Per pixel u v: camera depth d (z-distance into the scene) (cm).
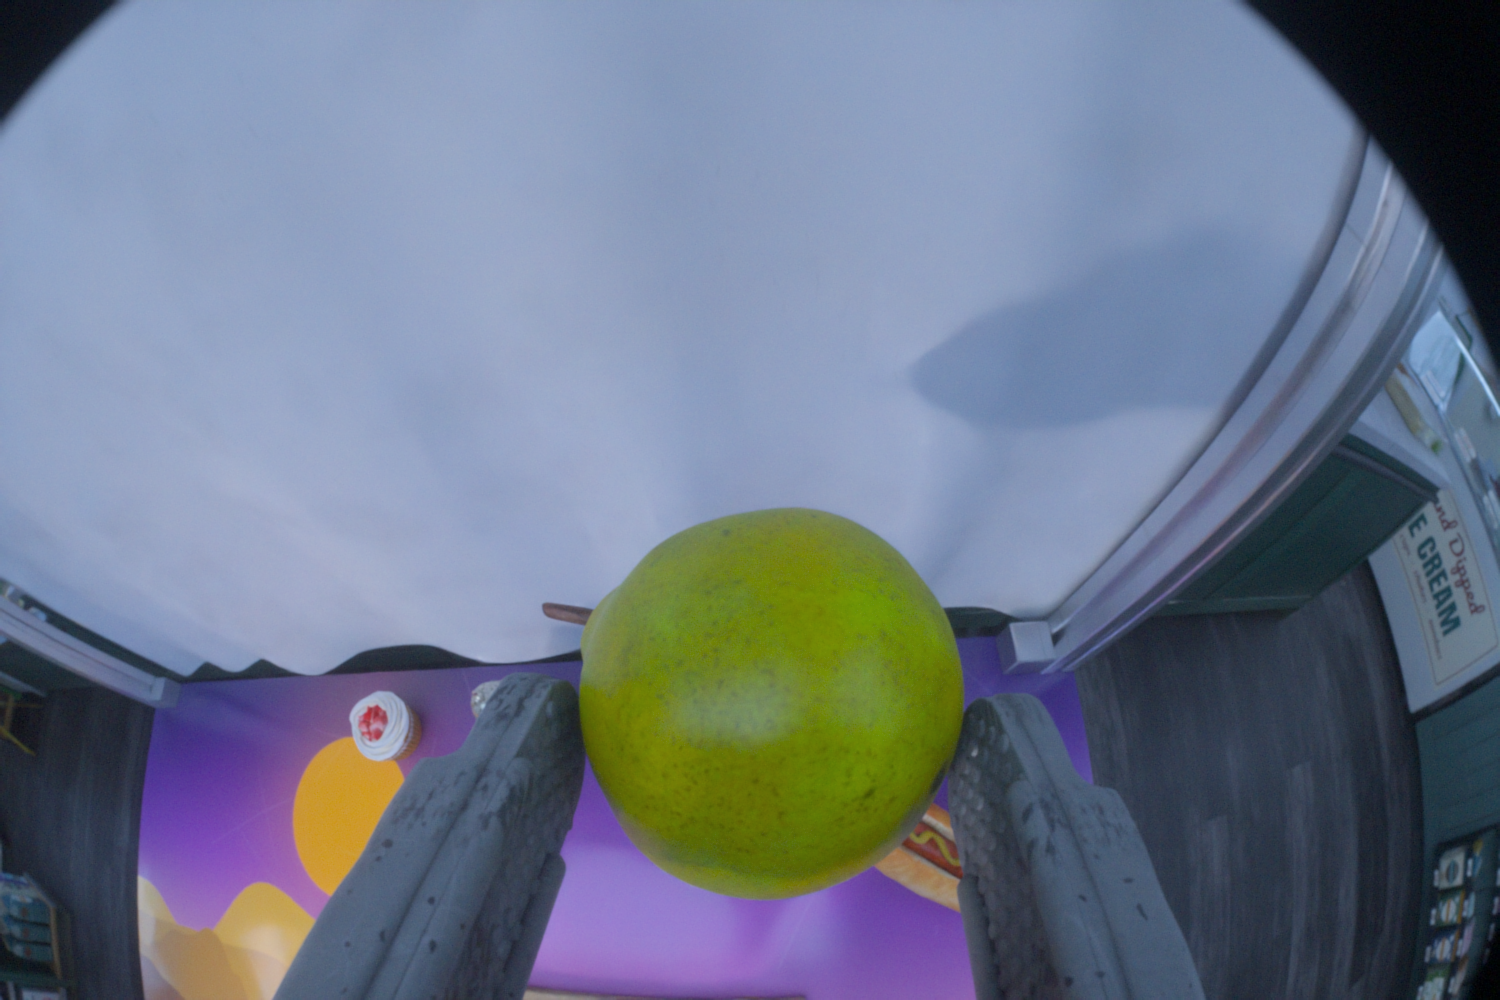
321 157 9.3
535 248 14.0
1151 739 97.7
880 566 7.2
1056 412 21.6
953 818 8.5
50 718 168.5
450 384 20.6
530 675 8.7
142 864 47.2
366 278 14.5
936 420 21.6
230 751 51.0
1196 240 9.7
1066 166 8.9
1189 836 86.8
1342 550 57.3
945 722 7.0
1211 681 98.4
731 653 6.5
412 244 13.9
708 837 6.8
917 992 34.0
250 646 44.9
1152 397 18.6
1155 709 99.9
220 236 9.8
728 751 6.3
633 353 18.4
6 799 160.2
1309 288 6.9
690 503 27.9
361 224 12.4
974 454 23.6
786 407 22.9
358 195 11.3
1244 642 99.1
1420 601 53.5
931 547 32.2
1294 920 65.8
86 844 131.5
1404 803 55.0
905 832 7.4
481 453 25.1
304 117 7.6
